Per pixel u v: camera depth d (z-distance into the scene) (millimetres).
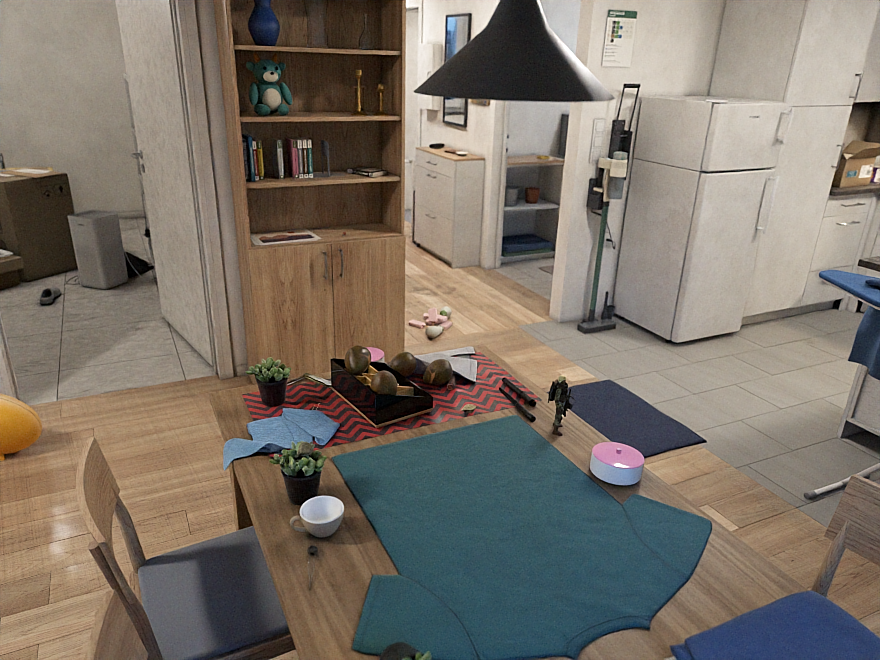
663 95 4261
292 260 3237
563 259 4415
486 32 1047
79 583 2247
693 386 3728
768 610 1143
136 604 1332
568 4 5626
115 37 6345
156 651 1393
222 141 3216
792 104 3972
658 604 1218
